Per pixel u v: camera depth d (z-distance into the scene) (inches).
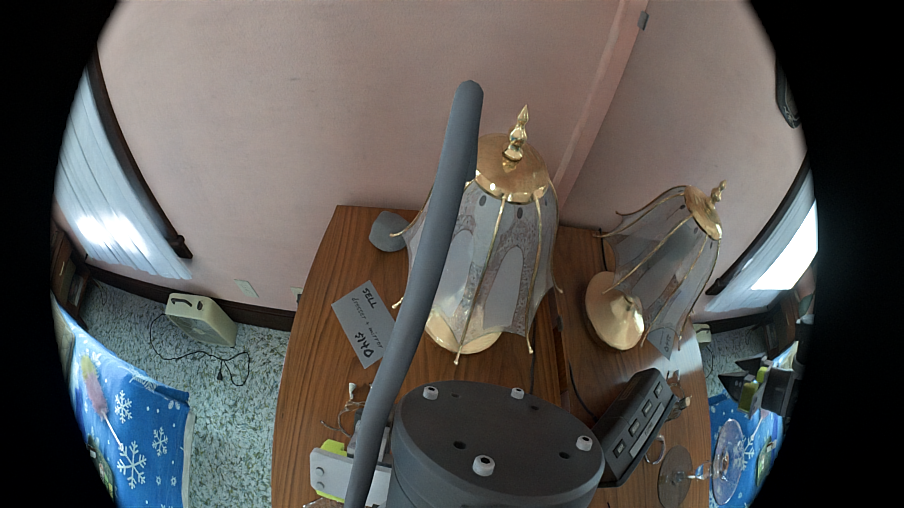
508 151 10.68
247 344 48.40
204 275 38.22
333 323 19.87
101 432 13.54
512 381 18.92
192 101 16.94
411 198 26.02
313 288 21.03
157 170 21.70
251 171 23.26
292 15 13.76
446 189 2.38
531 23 14.35
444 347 18.76
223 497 32.96
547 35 14.77
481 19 14.51
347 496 2.83
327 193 25.61
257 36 14.36
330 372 18.14
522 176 10.54
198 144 20.26
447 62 16.78
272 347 48.99
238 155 21.77
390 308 20.89
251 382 45.06
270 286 39.29
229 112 18.44
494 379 18.92
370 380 18.21
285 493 13.70
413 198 26.02
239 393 43.54
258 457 38.79
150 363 41.28
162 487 19.75
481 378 18.91
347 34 15.21
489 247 11.09
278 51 15.47
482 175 10.63
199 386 42.50
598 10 12.81
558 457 2.18
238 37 14.07
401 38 15.59
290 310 45.09
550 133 20.27
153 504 16.38
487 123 20.10
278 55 15.69
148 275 40.35
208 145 20.53
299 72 16.86
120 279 42.53
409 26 15.01
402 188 25.14
